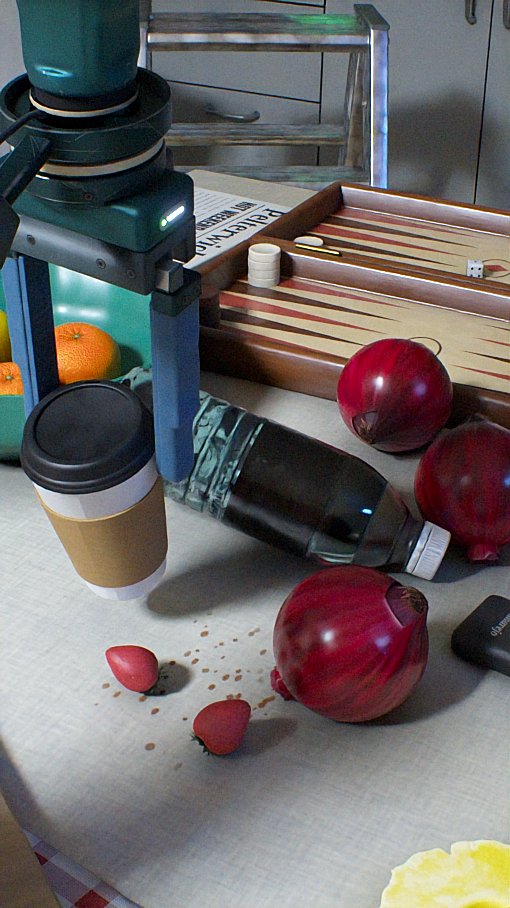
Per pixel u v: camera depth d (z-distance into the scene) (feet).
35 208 1.713
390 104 9.229
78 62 1.540
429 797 1.876
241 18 7.032
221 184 4.442
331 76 9.353
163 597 2.303
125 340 3.075
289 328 3.295
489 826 1.825
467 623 2.165
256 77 9.649
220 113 9.768
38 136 1.568
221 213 4.095
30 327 1.920
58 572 2.361
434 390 2.658
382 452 2.792
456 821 1.833
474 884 1.678
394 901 1.650
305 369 2.991
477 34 8.690
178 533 2.489
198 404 1.898
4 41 7.378
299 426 2.887
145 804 1.849
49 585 2.324
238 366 3.072
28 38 1.552
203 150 10.155
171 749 1.954
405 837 1.804
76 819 1.817
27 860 1.677
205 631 2.216
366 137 6.897
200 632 2.216
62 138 1.560
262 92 9.681
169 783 1.889
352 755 1.953
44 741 1.960
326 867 1.751
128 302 3.087
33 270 1.874
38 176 1.621
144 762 1.927
